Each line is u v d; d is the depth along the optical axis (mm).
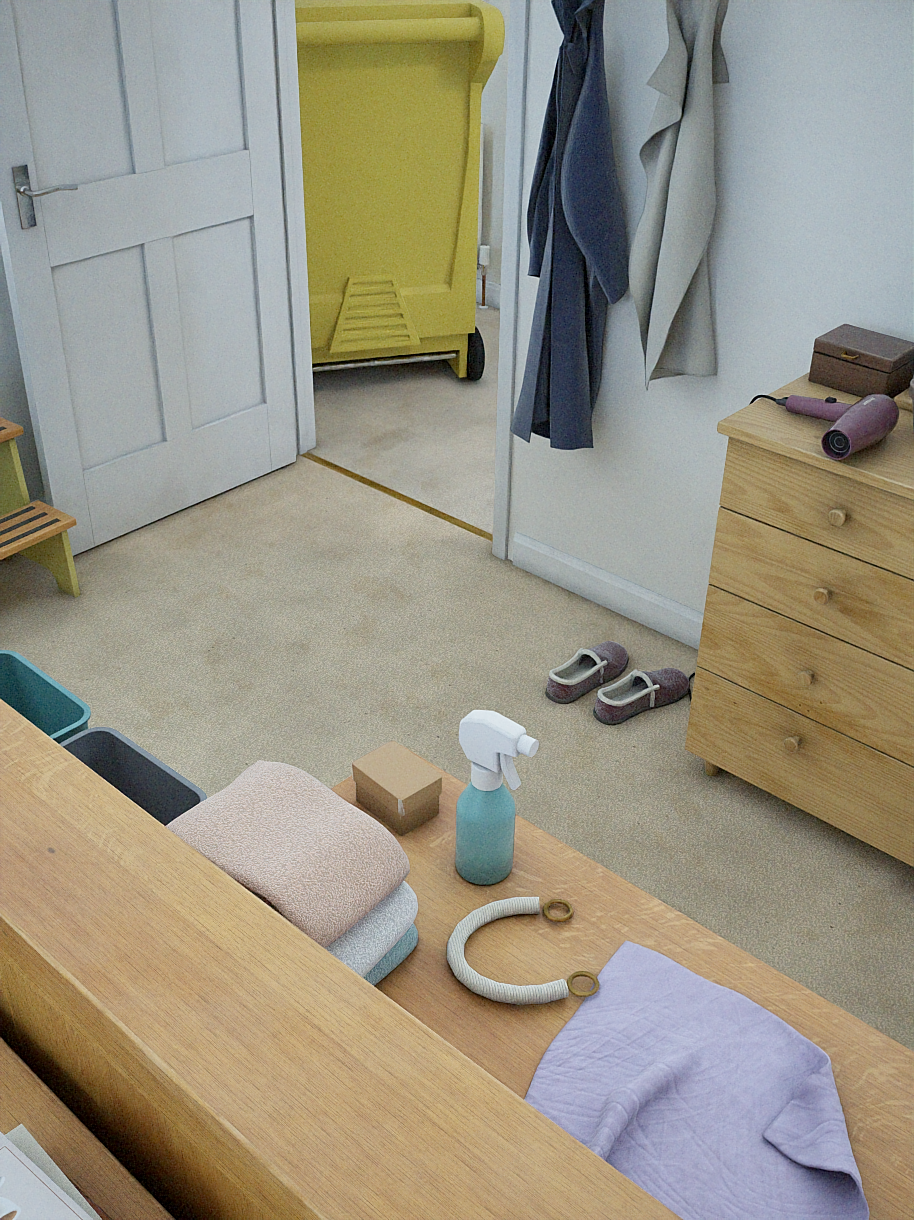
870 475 2143
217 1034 912
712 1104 1145
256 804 1246
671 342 2860
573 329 2905
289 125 3573
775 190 2572
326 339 4364
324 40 3734
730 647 2535
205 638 3215
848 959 2340
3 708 1236
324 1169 821
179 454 3691
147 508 3678
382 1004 937
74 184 3043
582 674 3083
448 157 4157
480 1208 799
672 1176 1083
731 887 2496
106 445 3499
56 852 1067
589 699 3017
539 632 3258
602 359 3057
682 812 2681
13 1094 1083
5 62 2855
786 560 2357
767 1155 1101
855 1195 1060
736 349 2788
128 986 947
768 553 2379
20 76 2894
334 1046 904
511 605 3365
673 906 2451
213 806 1242
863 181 2438
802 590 2359
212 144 3381
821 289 2591
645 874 2524
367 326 4356
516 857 1417
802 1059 1184
